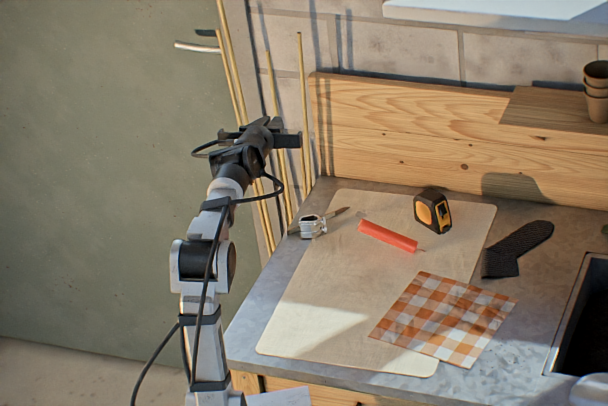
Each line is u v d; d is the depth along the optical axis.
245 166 2.600
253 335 2.879
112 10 3.460
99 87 3.611
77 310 4.113
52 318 4.169
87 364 4.170
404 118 3.095
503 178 3.098
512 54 2.968
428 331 2.829
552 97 2.933
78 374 4.142
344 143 3.188
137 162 3.712
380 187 3.202
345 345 2.825
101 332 4.132
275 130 2.746
